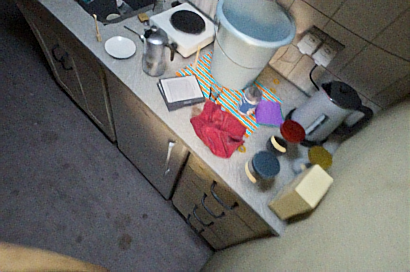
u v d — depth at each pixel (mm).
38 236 1365
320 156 776
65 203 1471
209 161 808
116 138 1622
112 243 1418
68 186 1523
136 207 1546
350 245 435
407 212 402
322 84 806
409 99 783
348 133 894
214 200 1006
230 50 824
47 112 1741
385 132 702
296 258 555
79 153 1642
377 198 479
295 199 649
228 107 940
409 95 814
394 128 679
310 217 665
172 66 991
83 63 1151
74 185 1533
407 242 363
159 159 1213
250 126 916
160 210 1568
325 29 877
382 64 828
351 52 863
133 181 1624
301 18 911
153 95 896
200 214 1235
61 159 1596
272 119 949
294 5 902
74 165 1595
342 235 475
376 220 433
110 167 1639
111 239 1427
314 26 889
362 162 661
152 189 1624
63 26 993
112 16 1187
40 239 1360
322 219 595
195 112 898
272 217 757
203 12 1210
